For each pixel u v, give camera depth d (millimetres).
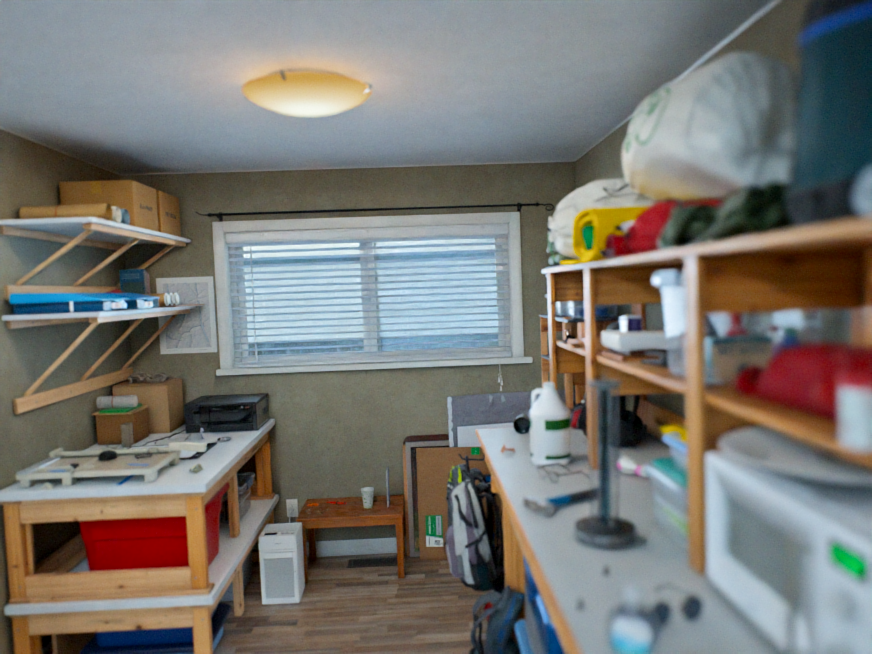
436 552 4198
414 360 4301
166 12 1829
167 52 2126
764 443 1411
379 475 4319
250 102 2710
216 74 2354
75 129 3032
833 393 1147
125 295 3276
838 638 1029
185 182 4161
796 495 1167
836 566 1027
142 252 4177
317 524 3910
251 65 2275
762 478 1272
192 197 4168
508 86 2621
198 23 1910
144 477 2956
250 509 3997
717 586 1464
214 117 2916
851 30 1062
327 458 4300
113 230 3134
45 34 1948
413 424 4307
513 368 4309
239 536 3555
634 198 2426
